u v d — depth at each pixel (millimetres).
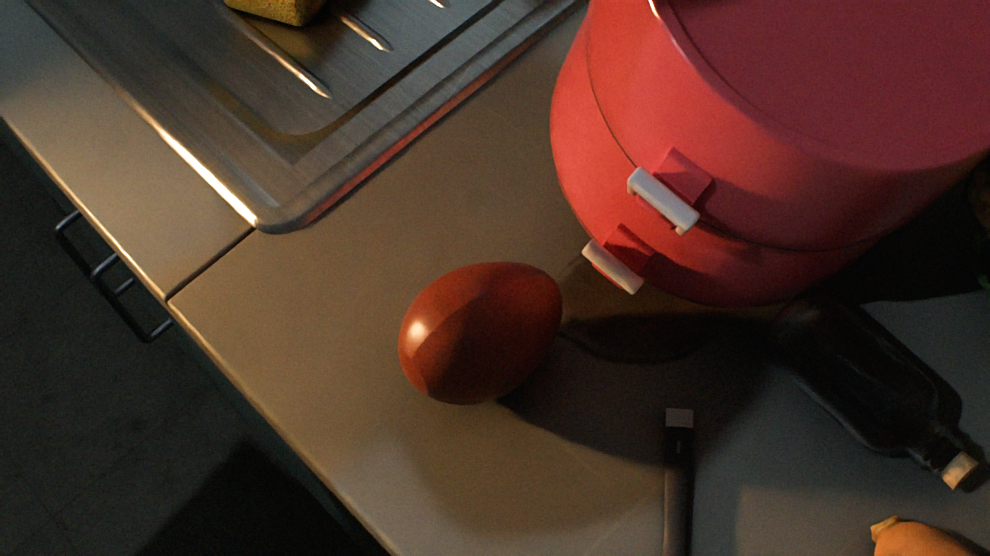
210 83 641
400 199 577
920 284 512
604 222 473
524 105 598
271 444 1238
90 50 663
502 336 469
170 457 1486
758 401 493
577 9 629
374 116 605
